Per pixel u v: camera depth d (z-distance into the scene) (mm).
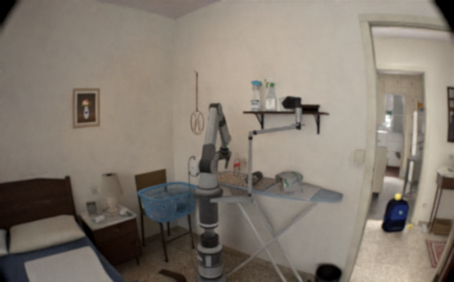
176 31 2331
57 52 1396
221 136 1494
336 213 1500
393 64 2225
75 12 1425
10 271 726
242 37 1822
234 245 2151
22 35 1083
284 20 1561
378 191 3370
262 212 1909
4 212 1079
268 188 1493
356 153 1368
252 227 1592
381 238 2099
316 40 1437
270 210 1857
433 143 1993
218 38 1982
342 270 1473
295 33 1527
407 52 2050
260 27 1701
